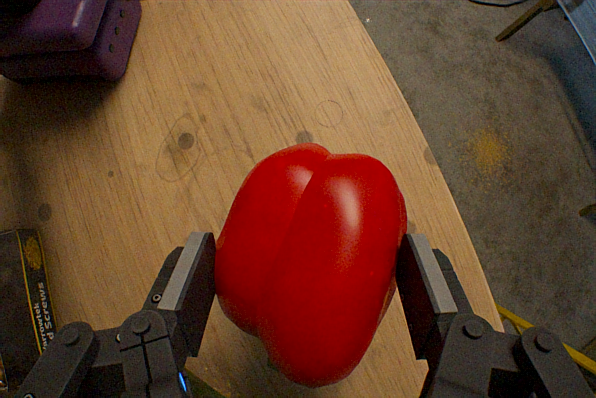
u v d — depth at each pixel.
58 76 0.200
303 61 0.220
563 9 0.867
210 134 0.215
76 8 0.149
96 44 0.180
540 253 1.107
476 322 0.073
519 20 1.052
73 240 0.207
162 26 0.222
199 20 0.223
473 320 0.074
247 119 0.216
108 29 0.184
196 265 0.096
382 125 0.216
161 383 0.058
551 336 0.069
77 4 0.150
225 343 0.202
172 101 0.217
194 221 0.209
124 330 0.074
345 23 0.223
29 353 0.167
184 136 0.214
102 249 0.207
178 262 0.097
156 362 0.067
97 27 0.166
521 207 1.122
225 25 0.222
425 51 1.173
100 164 0.212
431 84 1.161
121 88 0.217
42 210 0.209
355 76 0.219
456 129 1.145
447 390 0.056
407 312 0.102
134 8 0.206
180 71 0.219
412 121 0.217
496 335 0.077
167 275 0.098
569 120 1.159
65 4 0.149
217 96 0.217
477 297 0.206
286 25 0.222
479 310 0.205
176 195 0.211
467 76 1.166
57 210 0.209
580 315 1.084
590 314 1.085
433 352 0.082
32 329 0.175
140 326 0.074
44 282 0.198
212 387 0.199
